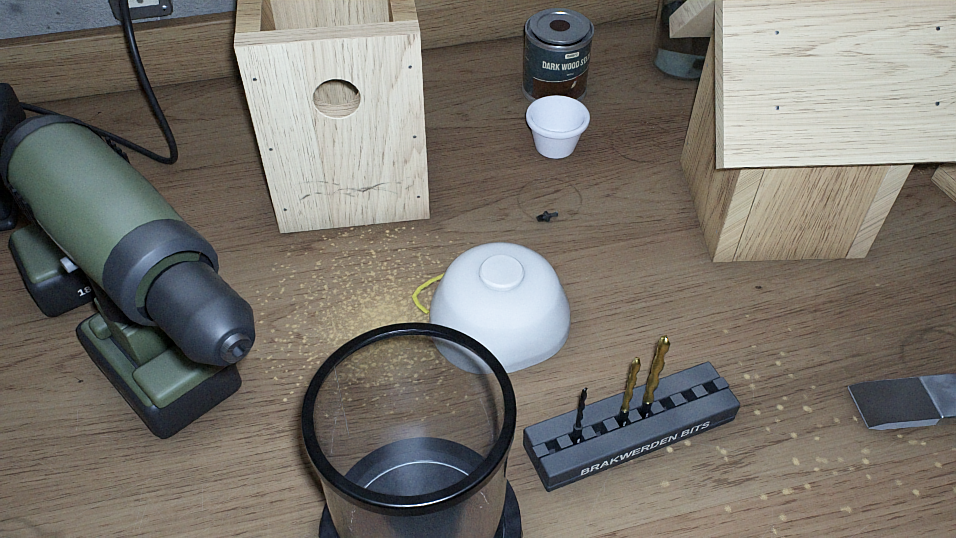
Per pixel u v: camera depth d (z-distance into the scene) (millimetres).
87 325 636
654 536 577
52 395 652
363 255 753
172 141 791
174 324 433
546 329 655
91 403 647
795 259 751
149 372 587
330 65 646
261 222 781
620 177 826
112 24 879
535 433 604
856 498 597
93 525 581
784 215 709
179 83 925
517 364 662
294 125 683
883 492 601
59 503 592
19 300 716
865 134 622
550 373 668
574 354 681
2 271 739
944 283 734
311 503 592
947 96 622
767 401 651
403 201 764
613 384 661
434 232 773
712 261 749
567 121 854
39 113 889
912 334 696
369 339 475
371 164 725
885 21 617
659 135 870
